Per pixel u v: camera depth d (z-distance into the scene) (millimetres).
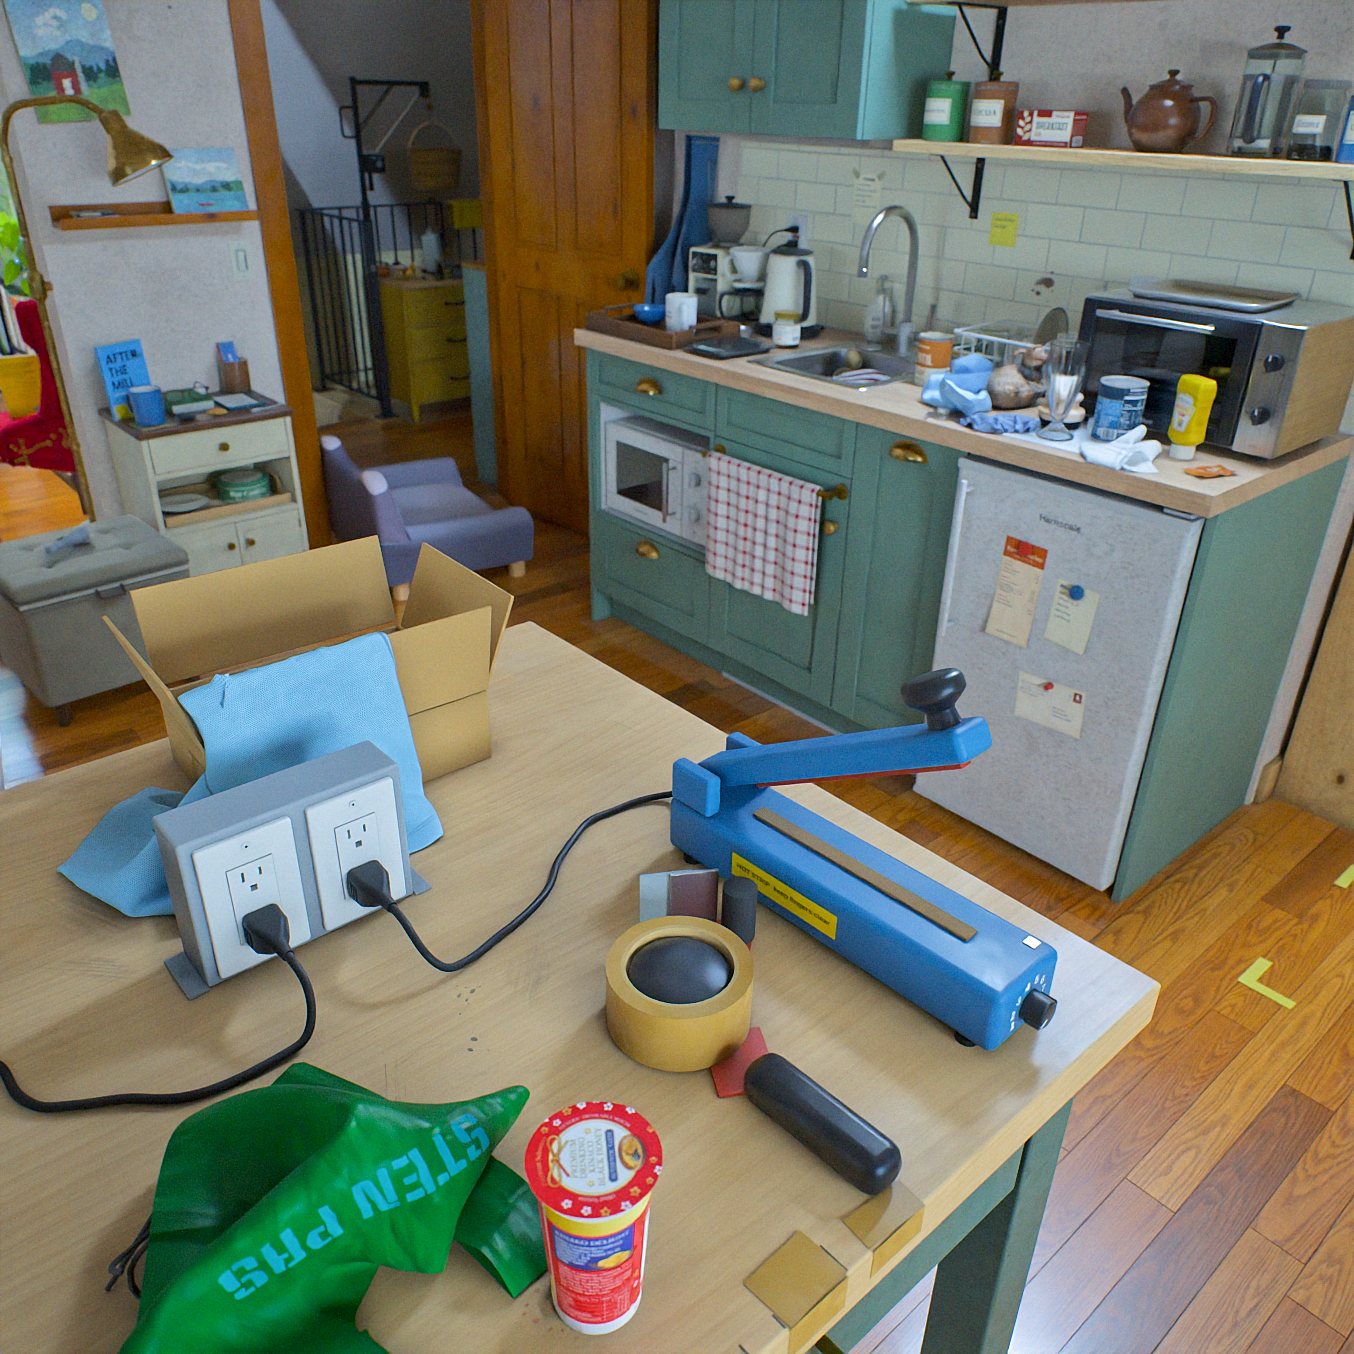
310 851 834
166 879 901
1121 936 2241
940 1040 788
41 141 3011
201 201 3265
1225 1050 1977
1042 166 2575
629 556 3289
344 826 839
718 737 1152
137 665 995
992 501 2226
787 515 2638
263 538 3458
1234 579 2094
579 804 1039
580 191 3606
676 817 952
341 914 869
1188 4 2257
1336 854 2500
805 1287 622
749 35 2710
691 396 2878
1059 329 2585
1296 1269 1608
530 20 3526
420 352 5422
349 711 956
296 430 3755
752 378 2627
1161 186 2390
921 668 2550
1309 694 2563
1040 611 2217
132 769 1078
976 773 2466
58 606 2747
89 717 2933
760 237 3283
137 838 974
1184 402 2044
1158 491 1960
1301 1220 1678
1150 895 2358
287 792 821
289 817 811
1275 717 2556
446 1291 617
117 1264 592
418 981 830
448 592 1137
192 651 1076
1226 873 2431
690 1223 657
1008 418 2262
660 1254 639
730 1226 656
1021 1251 963
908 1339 1507
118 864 937
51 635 2759
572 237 3702
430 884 931
